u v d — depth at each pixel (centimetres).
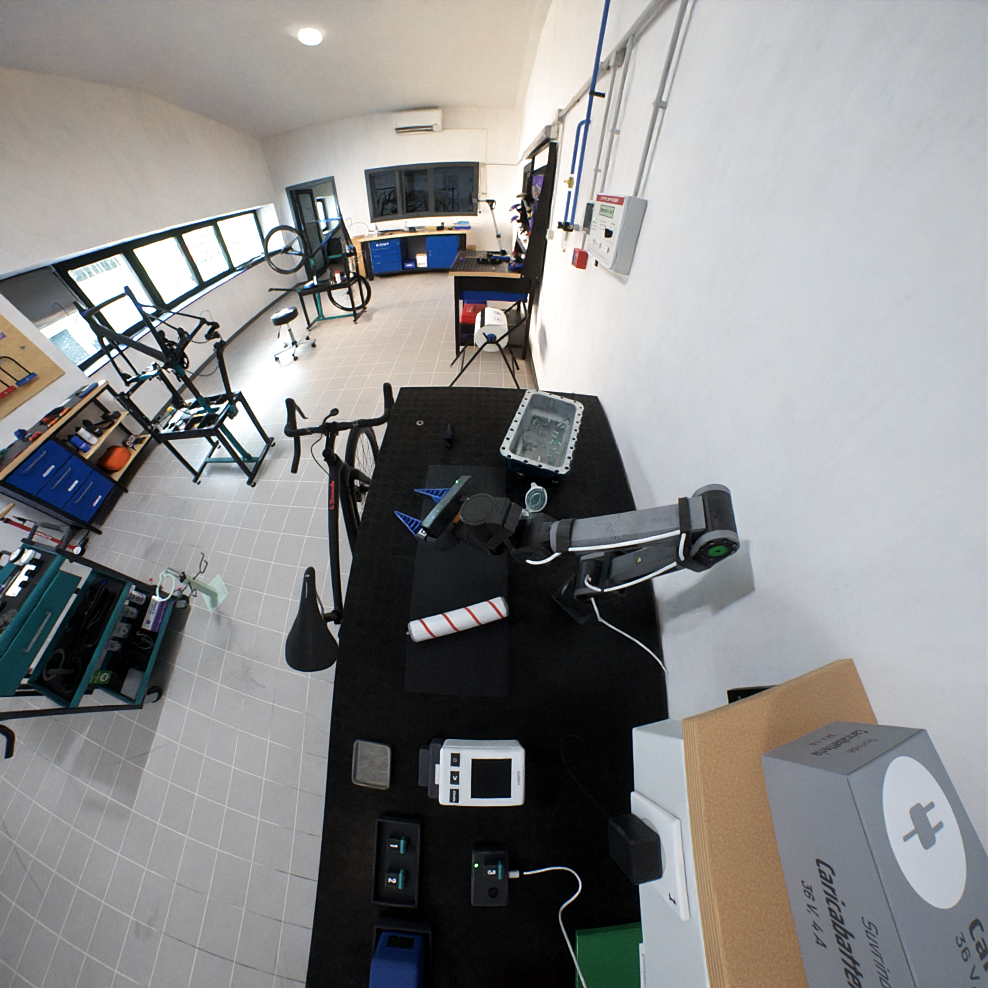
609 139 58.1
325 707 111.2
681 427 59.2
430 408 99.9
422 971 17.2
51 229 88.5
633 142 50.6
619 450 94.5
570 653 57.7
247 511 173.5
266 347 316.7
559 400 92.8
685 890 10.0
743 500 39.6
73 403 122.4
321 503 180.7
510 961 19.7
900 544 14.3
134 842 50.7
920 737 7.5
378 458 86.9
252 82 137.2
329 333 323.1
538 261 193.8
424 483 82.3
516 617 62.6
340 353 289.5
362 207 379.2
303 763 91.8
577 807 37.0
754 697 17.2
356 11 90.0
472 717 49.5
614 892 25.9
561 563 70.1
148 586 99.3
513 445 85.8
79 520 127.6
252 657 119.5
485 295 228.3
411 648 57.3
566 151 106.8
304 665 51.6
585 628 60.9
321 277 517.2
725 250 34.5
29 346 96.3
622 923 22.4
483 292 225.9
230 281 305.6
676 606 56.6
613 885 26.7
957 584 9.7
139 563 138.0
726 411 43.5
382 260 423.8
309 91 173.0
